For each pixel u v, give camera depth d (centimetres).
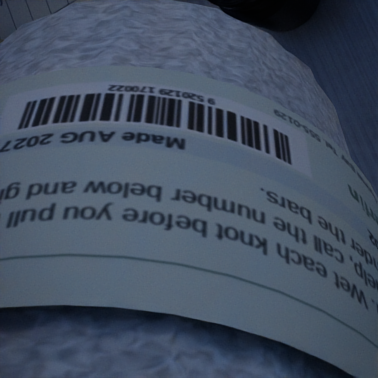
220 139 9.4
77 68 10.3
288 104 11.5
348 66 35.7
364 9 35.2
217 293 7.7
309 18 36.3
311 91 12.7
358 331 8.4
